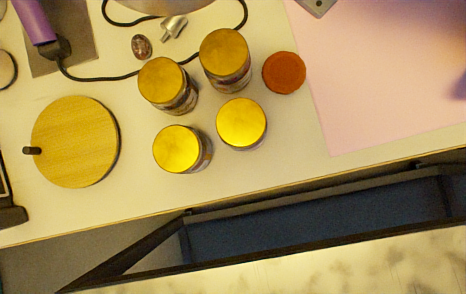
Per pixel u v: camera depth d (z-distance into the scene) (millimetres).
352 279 391
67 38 450
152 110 430
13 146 464
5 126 467
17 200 461
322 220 1250
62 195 449
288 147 400
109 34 444
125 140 436
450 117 370
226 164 412
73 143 424
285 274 404
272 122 404
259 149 406
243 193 408
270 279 407
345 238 426
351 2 392
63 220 448
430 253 377
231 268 415
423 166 1084
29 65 459
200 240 1327
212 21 420
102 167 417
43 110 433
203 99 419
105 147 417
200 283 422
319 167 393
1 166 457
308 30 399
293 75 386
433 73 374
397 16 383
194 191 418
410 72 378
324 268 396
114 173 437
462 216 412
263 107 406
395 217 1206
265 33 408
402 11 382
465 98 368
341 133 389
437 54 374
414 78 377
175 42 428
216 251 1315
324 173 392
